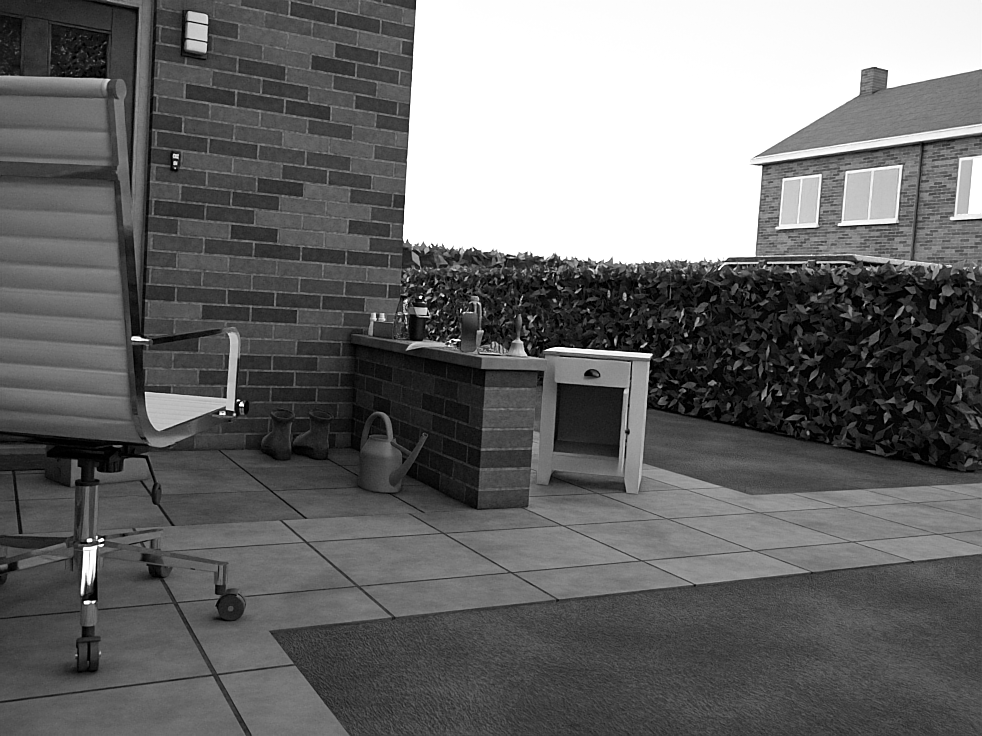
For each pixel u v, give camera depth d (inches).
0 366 73.35
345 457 174.30
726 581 108.56
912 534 139.51
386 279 186.46
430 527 125.10
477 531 124.54
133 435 74.15
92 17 166.48
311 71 176.06
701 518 141.30
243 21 169.58
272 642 80.86
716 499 156.75
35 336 72.17
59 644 77.46
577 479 166.98
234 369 86.85
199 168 168.16
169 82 164.61
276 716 66.91
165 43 163.78
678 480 172.43
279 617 87.13
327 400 182.87
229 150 170.32
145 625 82.96
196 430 82.09
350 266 182.77
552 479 165.45
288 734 64.32
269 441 171.00
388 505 136.59
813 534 135.36
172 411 85.54
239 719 66.08
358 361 182.94
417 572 104.21
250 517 124.27
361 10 179.55
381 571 103.72
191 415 84.69
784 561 119.10
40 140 67.93
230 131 170.13
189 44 162.84
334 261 181.20
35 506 122.81
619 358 156.19
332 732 65.02
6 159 68.87
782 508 152.73
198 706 67.71
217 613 87.15
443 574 104.07
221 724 65.16
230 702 68.69
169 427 78.17
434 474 150.70
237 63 169.71
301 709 68.28
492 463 137.97
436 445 150.33
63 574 95.67
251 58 170.78
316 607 90.54
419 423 156.44
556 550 117.39
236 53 169.48
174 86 165.05
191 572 99.03
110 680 71.15
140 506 126.43
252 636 81.96
